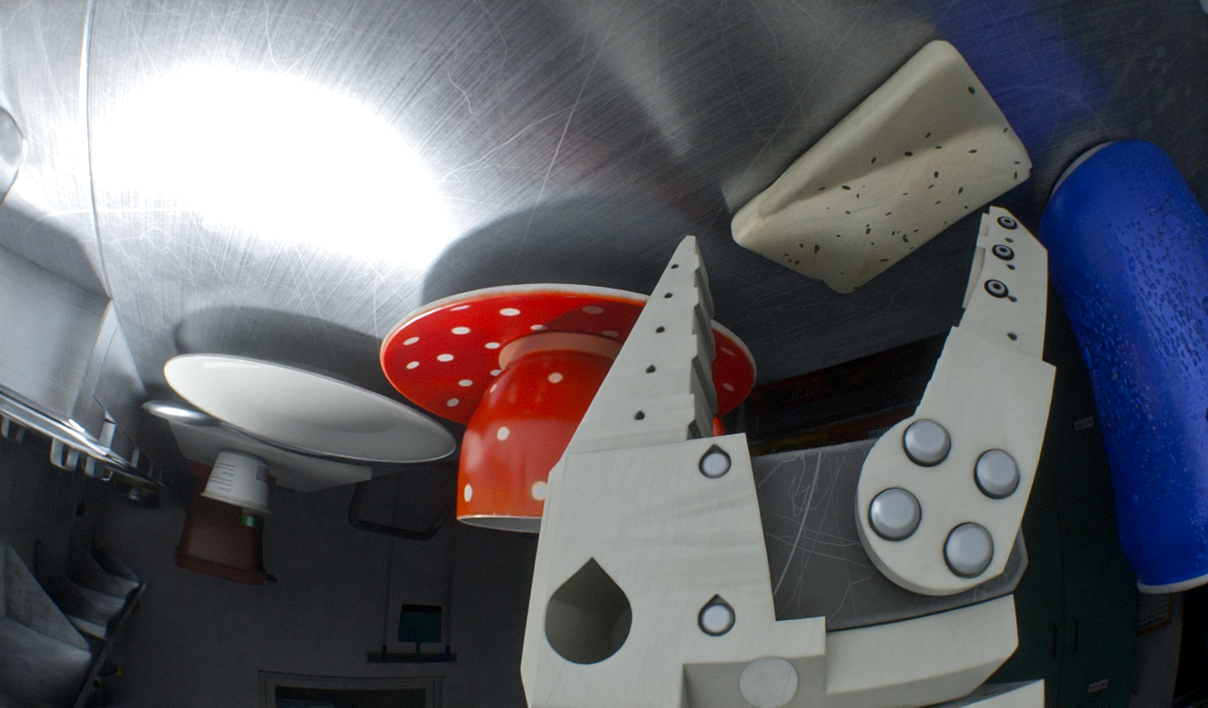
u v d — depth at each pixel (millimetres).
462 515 151
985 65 64
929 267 137
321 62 75
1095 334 74
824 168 94
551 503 68
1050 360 1019
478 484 148
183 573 1363
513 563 2804
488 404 164
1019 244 66
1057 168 82
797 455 59
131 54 53
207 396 247
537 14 72
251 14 59
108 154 77
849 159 90
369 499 2234
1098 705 487
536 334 175
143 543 1251
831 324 178
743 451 58
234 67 69
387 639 2028
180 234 120
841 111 87
